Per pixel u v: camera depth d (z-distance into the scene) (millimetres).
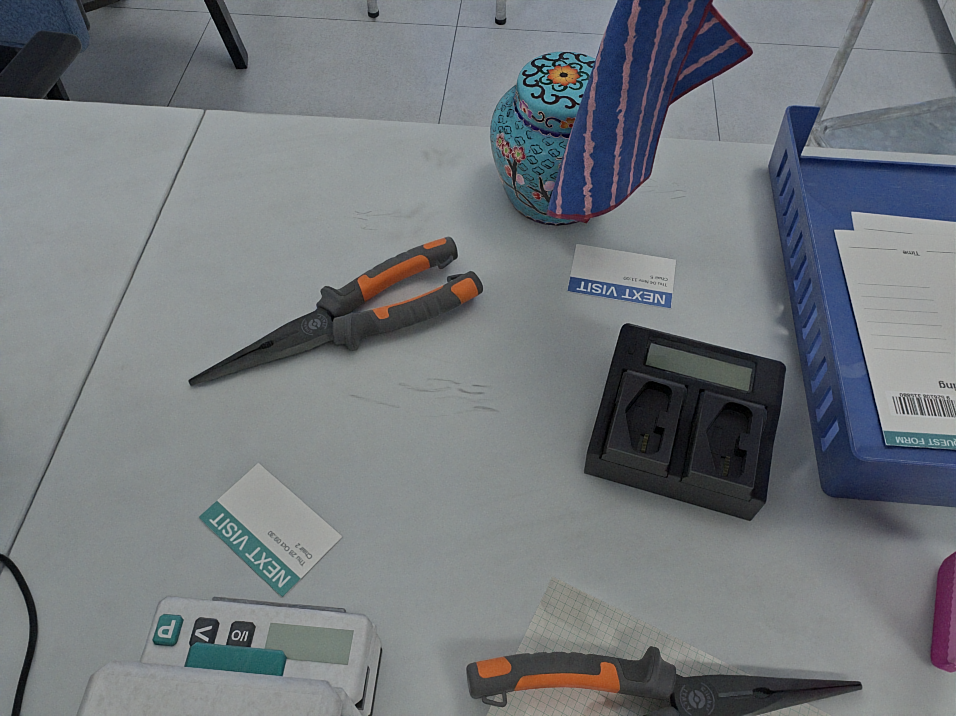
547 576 512
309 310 634
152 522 532
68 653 484
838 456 514
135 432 571
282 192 710
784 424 576
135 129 757
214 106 1933
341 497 543
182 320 628
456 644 488
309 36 2095
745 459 511
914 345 608
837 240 669
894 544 525
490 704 452
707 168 728
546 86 605
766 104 1942
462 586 508
